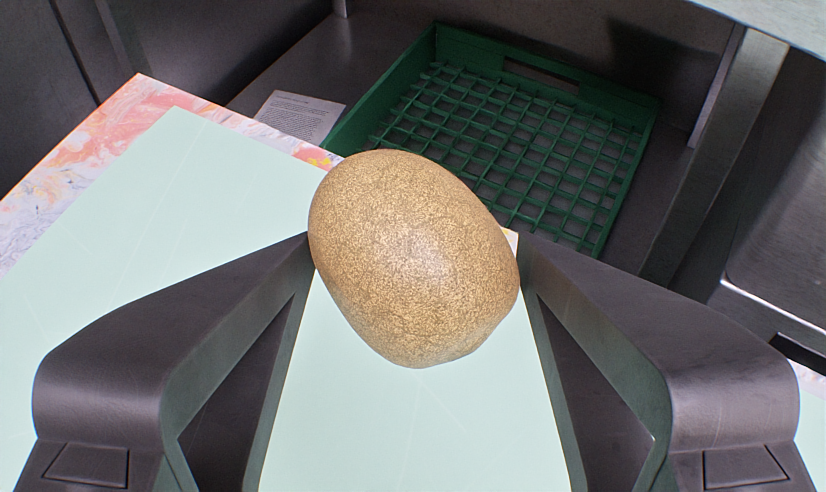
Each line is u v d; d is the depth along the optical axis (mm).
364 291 119
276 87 1302
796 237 464
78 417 71
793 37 346
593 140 1204
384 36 1398
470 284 118
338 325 396
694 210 563
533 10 1250
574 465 109
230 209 450
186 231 439
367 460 346
